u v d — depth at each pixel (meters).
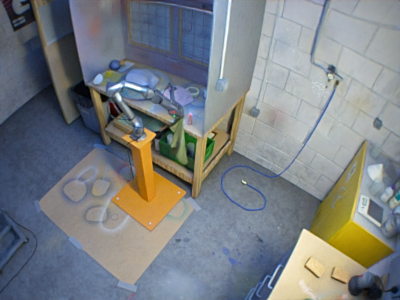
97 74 2.221
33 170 2.679
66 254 2.165
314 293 1.127
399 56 1.116
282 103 2.030
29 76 3.194
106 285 2.029
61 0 1.889
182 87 2.091
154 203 2.442
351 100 1.562
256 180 2.610
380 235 1.174
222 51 1.323
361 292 1.066
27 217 2.355
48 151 2.830
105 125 2.651
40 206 2.423
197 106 1.952
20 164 2.732
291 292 1.141
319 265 1.180
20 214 2.371
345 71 1.436
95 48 2.009
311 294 1.126
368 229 1.201
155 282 2.055
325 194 2.390
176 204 2.451
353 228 1.261
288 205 2.449
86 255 2.168
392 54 1.131
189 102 1.971
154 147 2.514
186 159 2.062
